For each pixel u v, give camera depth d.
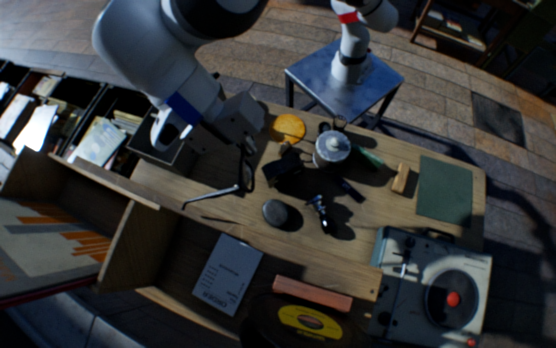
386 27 0.681
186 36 0.246
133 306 0.942
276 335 0.227
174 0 0.187
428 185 0.690
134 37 0.214
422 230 0.643
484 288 0.501
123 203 0.433
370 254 0.625
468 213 0.652
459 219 0.646
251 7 0.213
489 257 0.530
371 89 0.992
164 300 0.375
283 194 0.693
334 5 0.734
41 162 0.377
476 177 0.699
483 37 1.879
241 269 0.389
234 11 0.202
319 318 0.298
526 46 1.451
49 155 0.394
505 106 1.733
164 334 0.818
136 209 0.296
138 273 0.330
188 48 0.279
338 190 0.694
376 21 0.671
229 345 0.958
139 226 0.311
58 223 0.337
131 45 0.216
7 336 0.597
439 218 0.650
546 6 1.076
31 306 0.661
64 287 0.208
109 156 0.805
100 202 0.434
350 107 0.956
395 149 0.741
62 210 0.401
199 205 0.684
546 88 1.684
